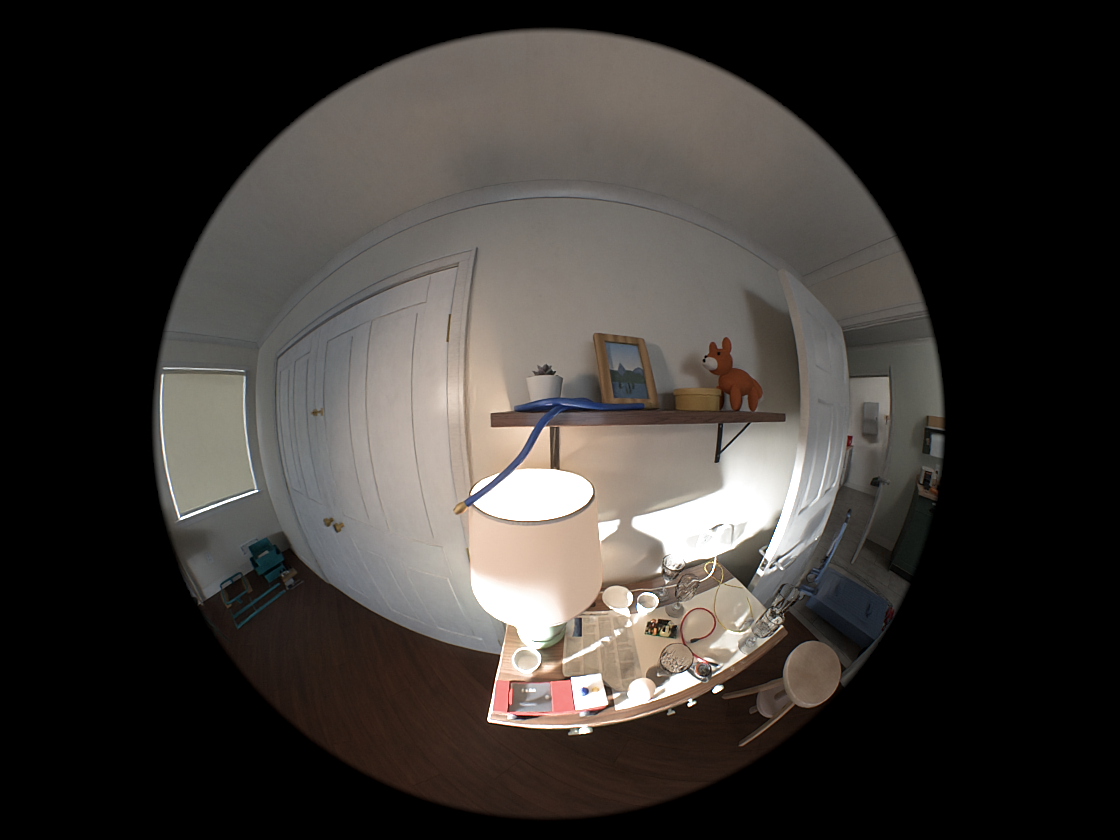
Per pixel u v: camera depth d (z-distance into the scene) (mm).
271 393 535
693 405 366
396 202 313
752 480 522
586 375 502
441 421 523
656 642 282
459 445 514
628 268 466
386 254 461
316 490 581
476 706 281
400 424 529
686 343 485
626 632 343
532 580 224
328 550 631
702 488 527
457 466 520
